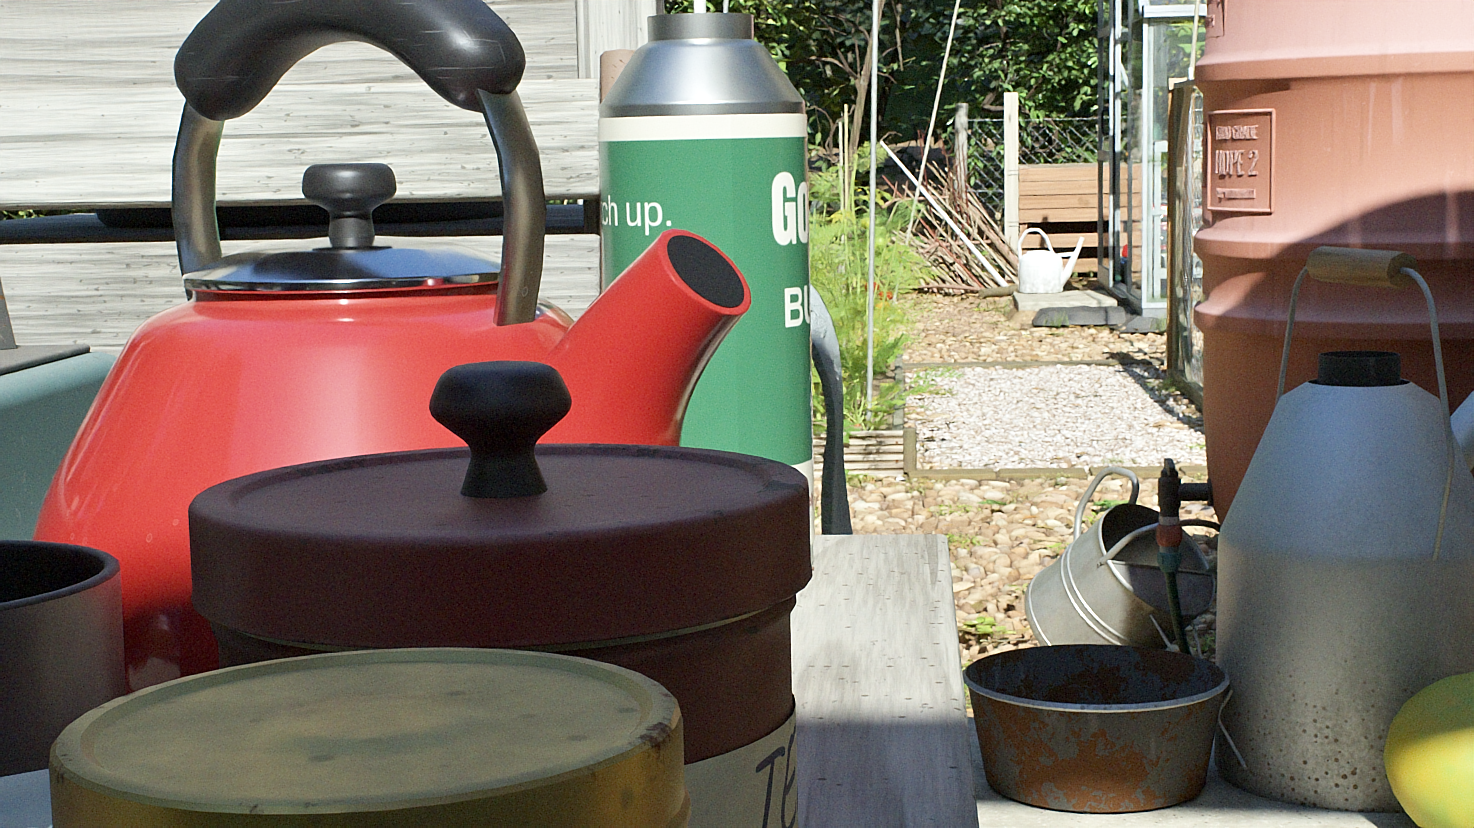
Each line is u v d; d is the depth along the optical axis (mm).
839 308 6000
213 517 328
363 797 197
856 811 460
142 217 1193
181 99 1034
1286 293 2907
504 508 337
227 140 1030
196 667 489
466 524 324
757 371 693
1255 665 1322
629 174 689
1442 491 1293
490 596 307
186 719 229
